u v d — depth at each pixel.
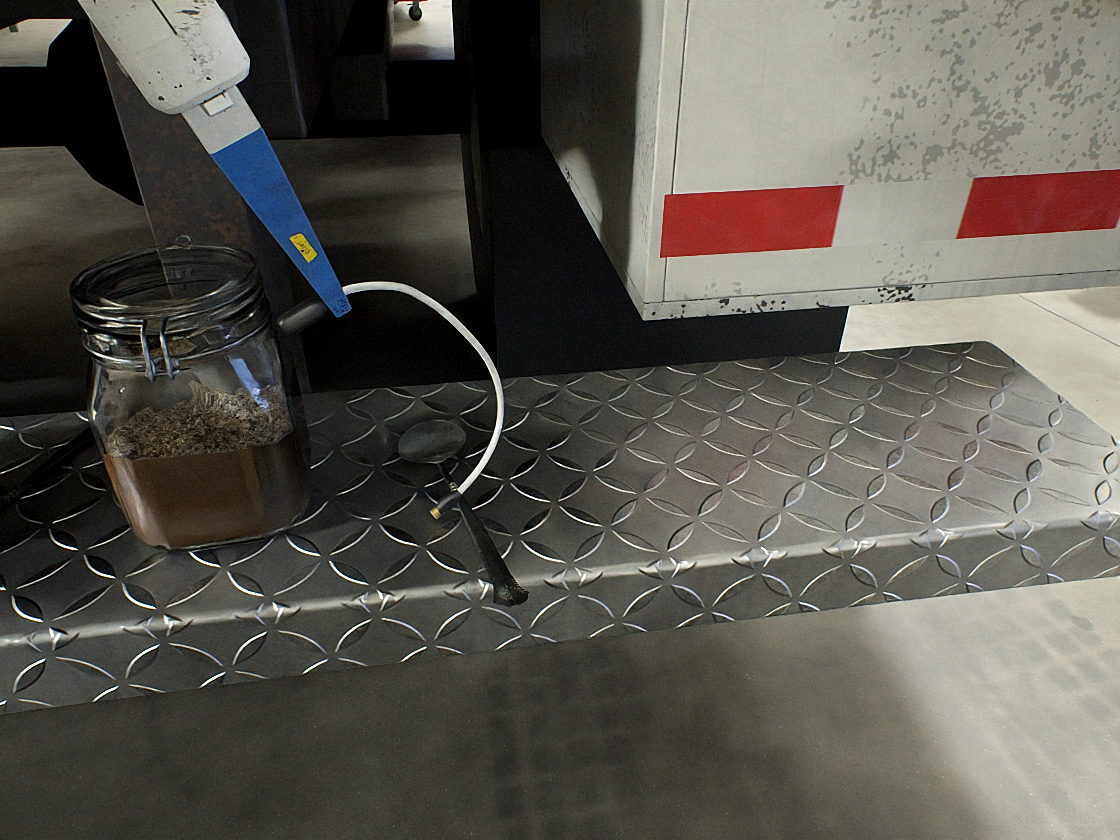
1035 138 0.634
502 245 1.179
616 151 0.708
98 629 0.447
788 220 0.638
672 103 0.575
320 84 0.703
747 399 0.643
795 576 0.510
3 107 1.593
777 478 0.558
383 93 1.174
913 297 0.697
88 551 0.496
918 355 0.703
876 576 0.522
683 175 0.605
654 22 0.565
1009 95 0.612
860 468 0.568
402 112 1.708
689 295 0.661
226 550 0.497
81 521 0.519
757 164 0.609
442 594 0.472
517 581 0.478
